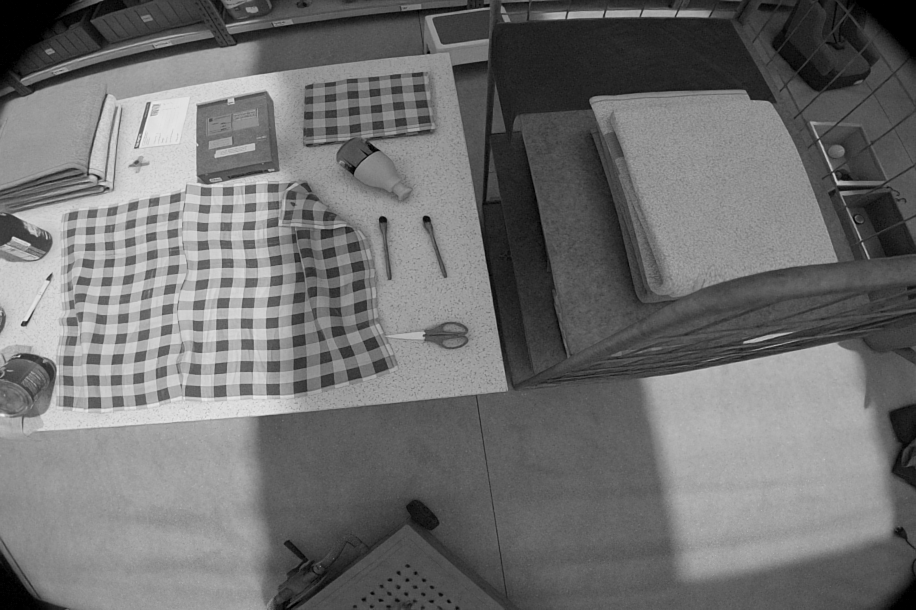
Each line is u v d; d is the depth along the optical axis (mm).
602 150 729
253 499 1563
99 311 805
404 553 1353
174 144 903
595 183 730
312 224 831
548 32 815
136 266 832
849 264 242
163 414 761
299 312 803
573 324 671
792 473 1558
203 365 781
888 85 2021
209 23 1929
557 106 769
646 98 670
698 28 820
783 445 1585
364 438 1615
